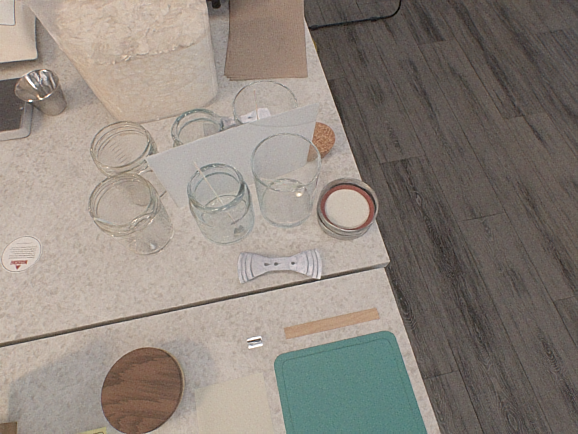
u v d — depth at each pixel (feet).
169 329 1.344
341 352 1.306
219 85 1.861
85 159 1.665
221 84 1.864
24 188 1.599
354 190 1.521
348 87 5.109
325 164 1.656
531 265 3.997
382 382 1.264
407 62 5.321
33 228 1.517
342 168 1.647
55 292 1.402
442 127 4.811
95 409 1.231
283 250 1.478
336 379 1.268
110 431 1.203
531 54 5.398
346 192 1.510
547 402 3.421
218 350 1.313
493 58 5.361
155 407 1.146
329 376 1.272
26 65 1.918
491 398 3.434
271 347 1.317
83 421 1.216
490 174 4.499
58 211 1.551
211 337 1.332
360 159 4.590
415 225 4.200
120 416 1.136
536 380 3.502
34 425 1.210
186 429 1.206
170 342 1.324
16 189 1.596
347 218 1.459
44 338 1.330
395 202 4.328
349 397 1.244
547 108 4.954
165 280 1.423
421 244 4.100
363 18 5.742
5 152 1.680
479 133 4.770
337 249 1.480
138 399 1.156
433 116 4.890
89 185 1.606
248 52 1.956
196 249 1.478
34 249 1.474
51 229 1.515
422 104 4.979
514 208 4.298
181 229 1.516
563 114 4.910
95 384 1.264
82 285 1.414
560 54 5.400
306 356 1.300
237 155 1.348
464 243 4.106
